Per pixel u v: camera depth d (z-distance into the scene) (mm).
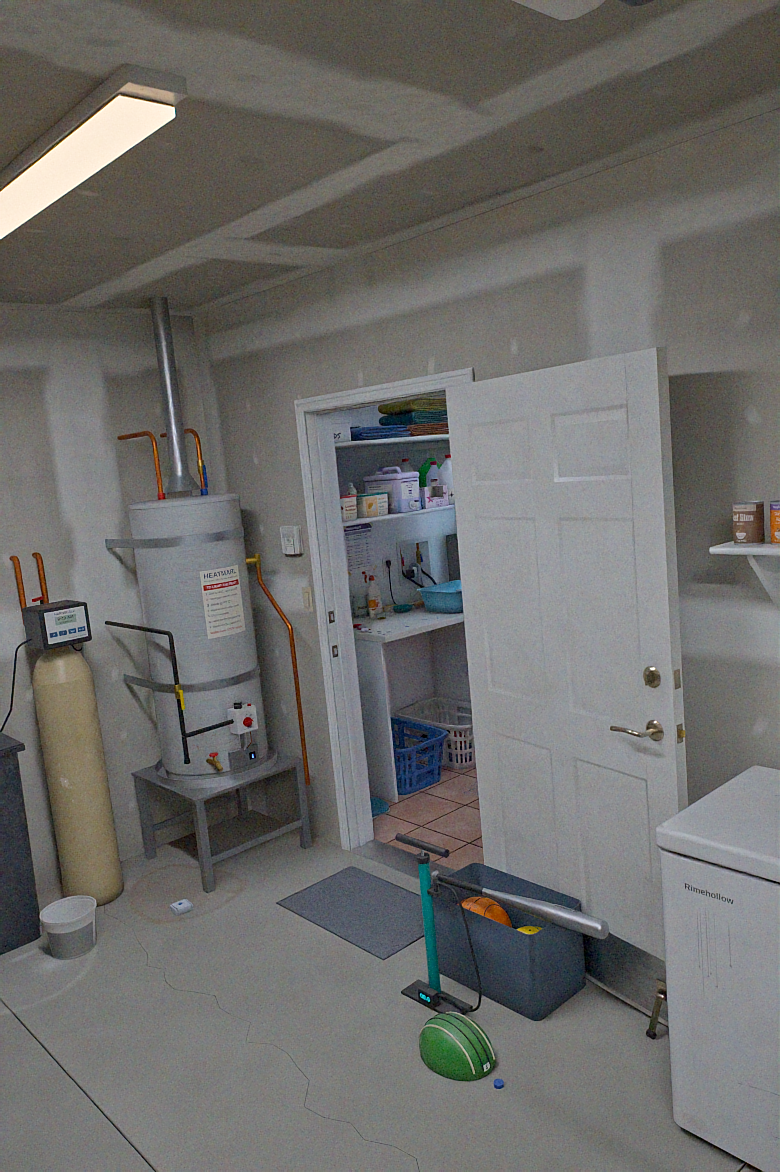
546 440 2776
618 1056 2645
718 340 2494
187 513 3838
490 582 3120
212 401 4448
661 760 2590
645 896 2735
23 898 3603
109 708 4258
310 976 3209
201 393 4509
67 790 3798
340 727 4131
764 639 2539
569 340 2853
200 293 3921
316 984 3156
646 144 2464
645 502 2489
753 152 2339
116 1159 2429
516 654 3063
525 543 2935
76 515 4105
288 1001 3072
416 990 3045
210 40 1636
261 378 4114
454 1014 2736
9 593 3921
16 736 3970
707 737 2726
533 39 1758
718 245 2449
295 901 3761
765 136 2311
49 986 3304
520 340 2995
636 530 2532
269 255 3336
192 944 3504
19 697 3971
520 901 2920
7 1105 2684
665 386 2407
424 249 3243
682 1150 2279
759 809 2255
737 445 2504
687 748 2784
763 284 2378
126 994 3205
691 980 2212
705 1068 2225
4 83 1732
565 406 2686
